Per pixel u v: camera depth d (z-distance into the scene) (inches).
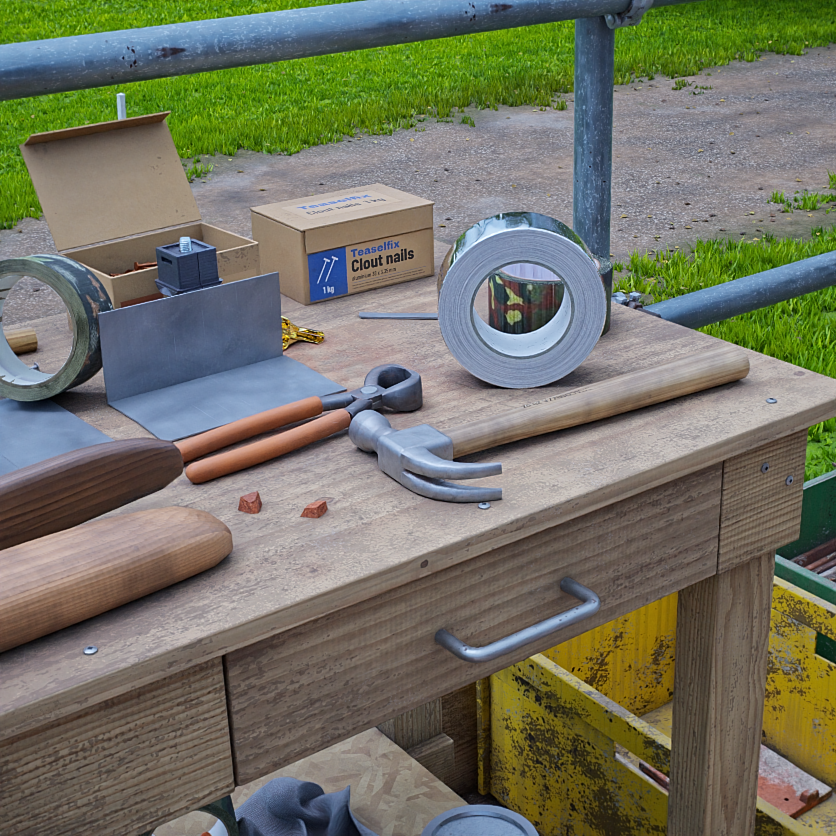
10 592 31.17
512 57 892.46
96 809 32.53
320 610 33.87
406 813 61.42
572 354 44.47
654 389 42.68
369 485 38.90
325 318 51.77
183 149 666.19
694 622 46.77
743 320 427.98
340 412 41.86
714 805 49.11
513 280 47.98
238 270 50.76
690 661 47.45
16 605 31.13
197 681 33.12
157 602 33.49
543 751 70.09
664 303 74.22
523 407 41.15
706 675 46.97
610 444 40.86
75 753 31.71
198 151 671.65
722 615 46.01
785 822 56.52
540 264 43.33
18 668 31.08
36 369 47.73
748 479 43.18
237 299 46.43
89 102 798.28
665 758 61.51
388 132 696.72
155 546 33.30
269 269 54.88
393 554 35.27
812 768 74.96
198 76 870.24
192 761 33.76
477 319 45.34
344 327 50.80
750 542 44.22
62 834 32.18
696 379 43.45
